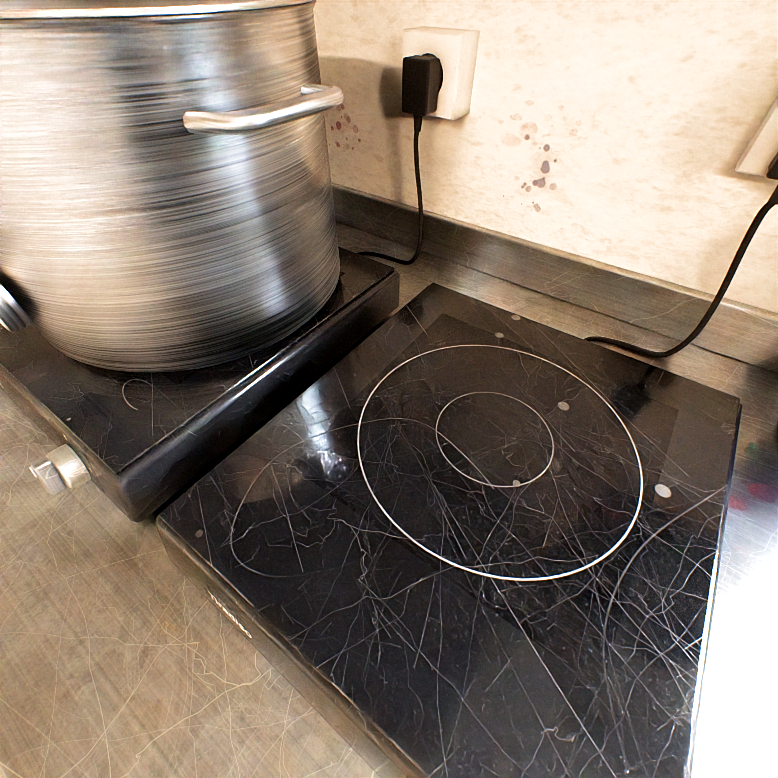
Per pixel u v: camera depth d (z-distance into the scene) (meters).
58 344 0.320
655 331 0.476
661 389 0.325
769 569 0.291
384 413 0.307
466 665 0.197
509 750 0.176
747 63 0.322
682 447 0.286
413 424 0.299
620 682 0.192
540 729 0.181
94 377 0.332
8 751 0.223
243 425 0.349
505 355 0.353
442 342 0.365
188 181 0.234
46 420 0.316
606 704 0.187
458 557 0.232
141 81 0.197
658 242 0.432
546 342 0.365
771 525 0.314
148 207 0.233
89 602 0.274
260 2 0.212
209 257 0.268
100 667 0.249
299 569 0.227
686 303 0.438
